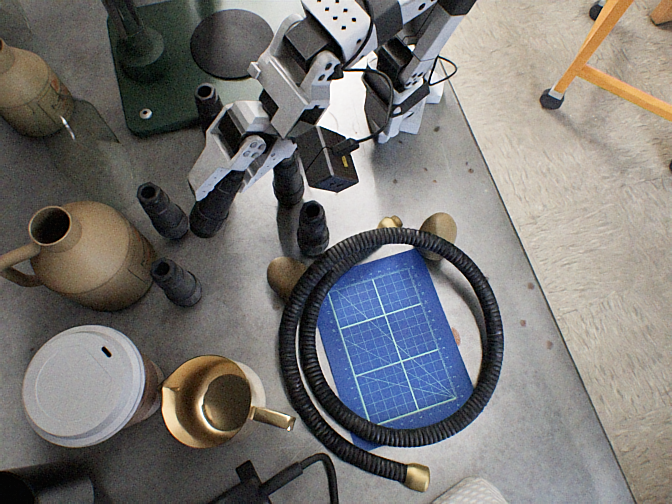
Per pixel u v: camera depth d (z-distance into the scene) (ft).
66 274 1.408
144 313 1.698
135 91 1.917
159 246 1.775
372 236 1.560
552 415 1.616
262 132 1.316
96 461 1.549
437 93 1.935
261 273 1.750
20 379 1.623
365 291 1.727
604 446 1.588
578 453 1.580
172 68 1.954
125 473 1.540
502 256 1.786
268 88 1.263
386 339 1.675
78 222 1.384
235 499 1.385
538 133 5.196
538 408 1.622
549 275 4.707
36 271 1.444
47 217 1.382
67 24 2.077
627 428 4.283
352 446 1.527
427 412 1.603
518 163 5.080
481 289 1.615
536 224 4.870
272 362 1.654
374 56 1.604
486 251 1.790
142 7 2.046
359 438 1.575
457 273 1.762
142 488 1.527
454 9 1.320
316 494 1.530
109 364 1.234
